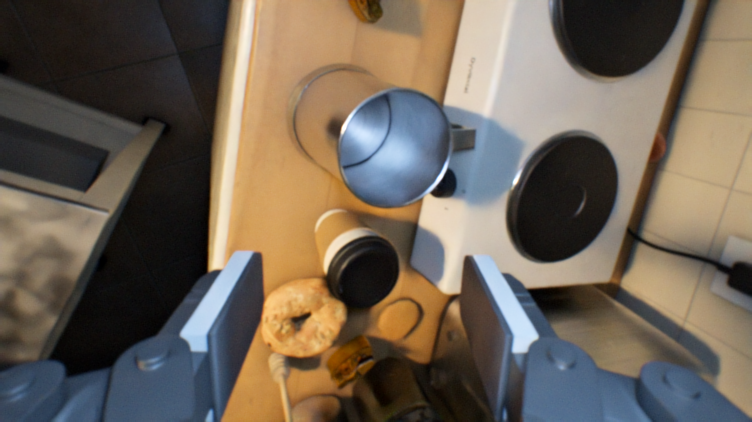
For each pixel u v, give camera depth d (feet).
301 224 1.362
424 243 1.462
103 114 2.991
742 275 1.596
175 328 0.281
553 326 1.461
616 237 1.648
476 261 0.364
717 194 1.788
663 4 1.385
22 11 3.187
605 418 0.224
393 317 1.575
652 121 1.562
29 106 2.771
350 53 1.287
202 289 0.327
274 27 1.180
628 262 2.122
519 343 0.269
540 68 1.286
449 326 1.608
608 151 1.456
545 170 1.356
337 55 1.272
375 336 1.599
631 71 1.404
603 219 1.537
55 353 3.878
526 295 0.338
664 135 2.000
